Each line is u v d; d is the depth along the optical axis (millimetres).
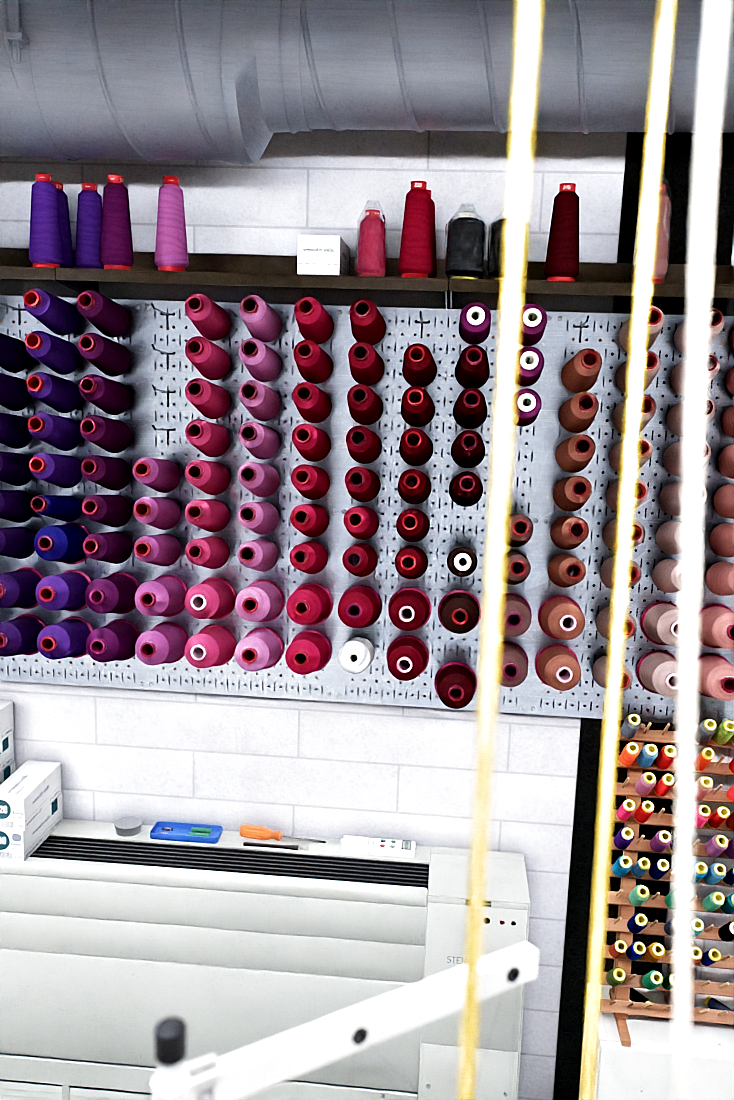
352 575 2019
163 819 2184
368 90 1553
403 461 1967
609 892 1997
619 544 549
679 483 1813
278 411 1936
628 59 1488
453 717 2078
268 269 1939
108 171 1938
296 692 2077
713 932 1979
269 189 1916
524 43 396
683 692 442
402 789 2117
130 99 1556
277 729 2119
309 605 1899
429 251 1754
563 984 2163
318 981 1997
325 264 1739
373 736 2101
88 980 2047
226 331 1910
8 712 2133
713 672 1866
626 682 1835
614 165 1849
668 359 1883
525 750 2074
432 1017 696
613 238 1873
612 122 1575
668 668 1867
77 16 1524
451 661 2054
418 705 2057
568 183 1711
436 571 2001
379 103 1570
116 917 2014
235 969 2011
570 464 1834
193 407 1987
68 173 1947
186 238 1808
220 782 2154
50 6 1530
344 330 1931
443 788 2107
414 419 1850
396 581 2013
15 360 1924
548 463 1940
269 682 2079
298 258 1741
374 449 1863
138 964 2029
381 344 1929
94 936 2029
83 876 2002
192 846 2097
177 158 1679
